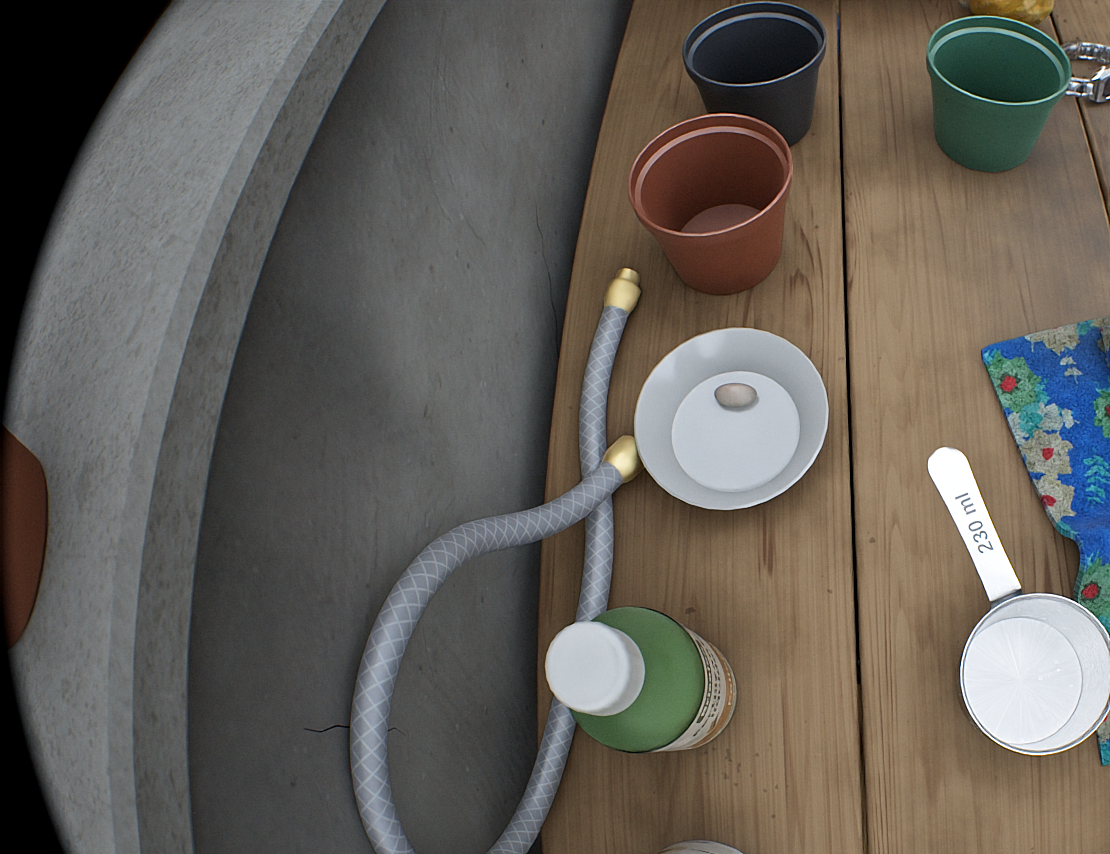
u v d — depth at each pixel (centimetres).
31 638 11.9
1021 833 40.5
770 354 45.6
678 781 40.9
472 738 37.6
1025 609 41.4
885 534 44.8
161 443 14.2
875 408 46.8
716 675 35.5
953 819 40.7
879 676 42.7
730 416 46.1
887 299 48.8
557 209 51.8
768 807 40.7
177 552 14.9
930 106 53.6
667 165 44.2
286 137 18.1
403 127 29.0
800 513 45.0
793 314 48.4
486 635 40.9
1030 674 42.7
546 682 42.1
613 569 44.0
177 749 13.9
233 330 17.2
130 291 14.9
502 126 40.4
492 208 40.6
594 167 51.7
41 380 14.2
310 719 23.4
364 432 28.6
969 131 47.5
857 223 50.4
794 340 47.9
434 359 35.1
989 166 51.0
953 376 47.5
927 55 44.4
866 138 52.5
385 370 30.3
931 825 40.6
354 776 24.6
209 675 17.8
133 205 15.9
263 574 21.4
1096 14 57.9
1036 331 48.5
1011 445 46.4
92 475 13.3
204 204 15.6
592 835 39.9
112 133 17.4
